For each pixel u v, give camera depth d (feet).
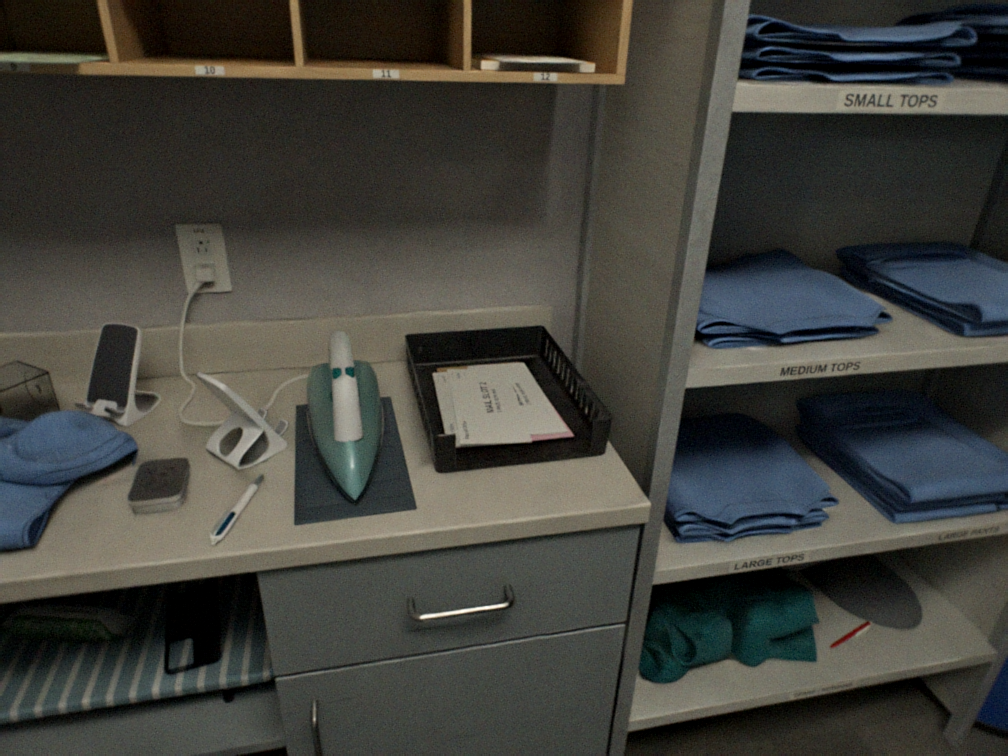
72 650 3.397
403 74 2.650
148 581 2.565
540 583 3.062
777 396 4.921
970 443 4.384
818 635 4.789
